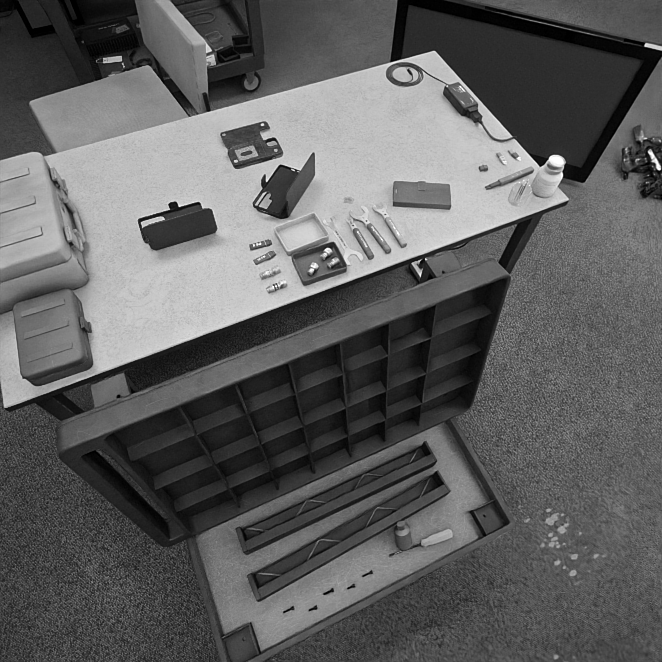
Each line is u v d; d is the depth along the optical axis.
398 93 1.600
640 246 2.279
